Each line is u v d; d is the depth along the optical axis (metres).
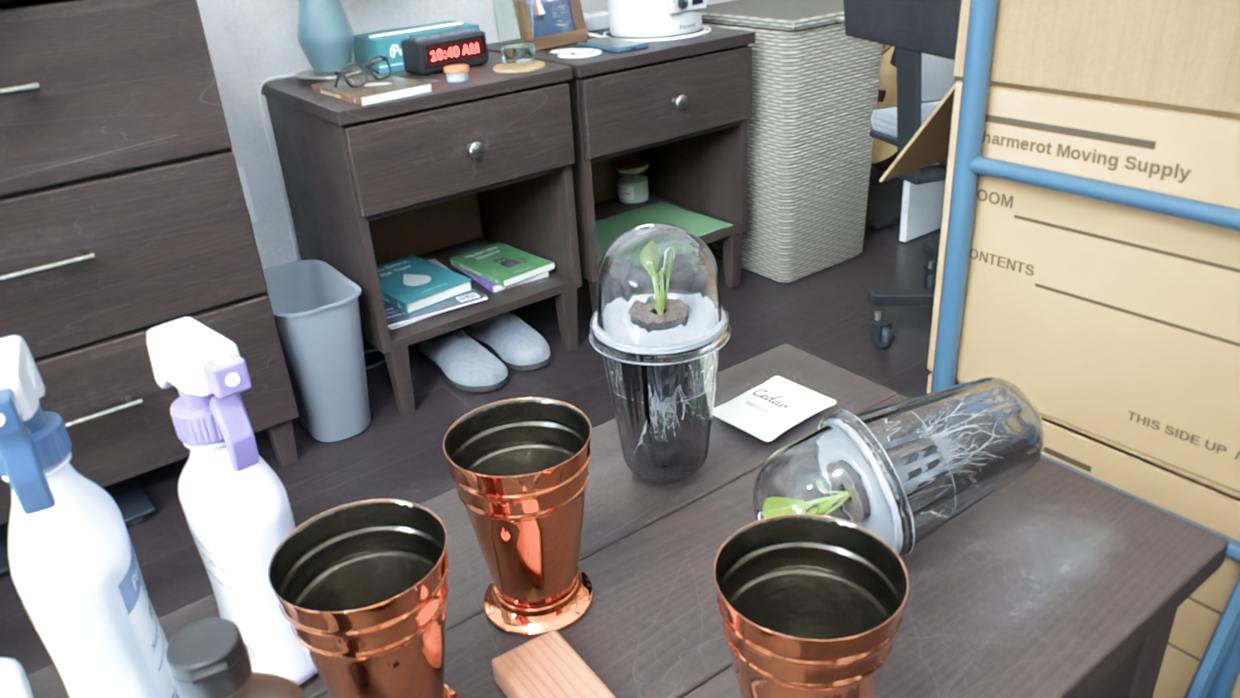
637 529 0.686
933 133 1.025
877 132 1.816
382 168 1.543
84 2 1.200
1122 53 0.800
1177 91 0.774
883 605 0.461
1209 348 0.824
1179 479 0.883
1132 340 0.878
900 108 1.607
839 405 0.822
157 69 1.277
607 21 2.085
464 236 2.134
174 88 1.298
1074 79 0.840
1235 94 0.740
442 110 1.574
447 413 1.755
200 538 0.527
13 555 0.463
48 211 1.254
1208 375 0.832
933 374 1.048
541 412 0.607
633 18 1.900
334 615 0.437
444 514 0.715
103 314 1.340
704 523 0.685
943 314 1.008
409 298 1.773
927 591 0.606
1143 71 0.791
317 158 1.636
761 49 1.999
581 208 1.863
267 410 1.541
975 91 0.896
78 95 1.231
